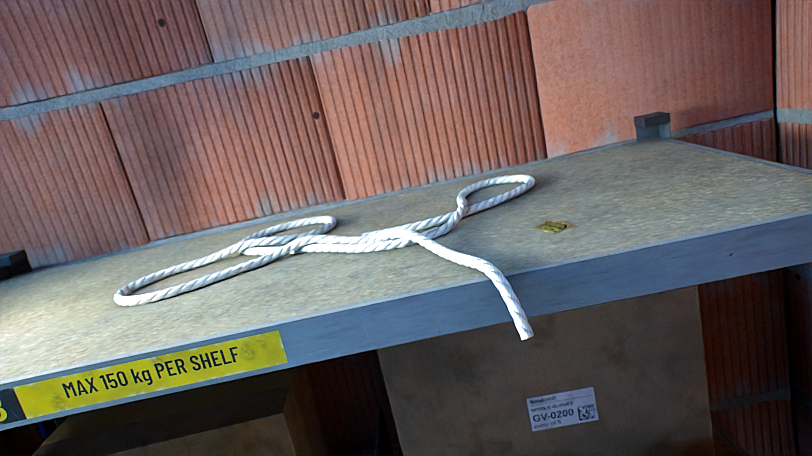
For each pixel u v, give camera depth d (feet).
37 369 1.617
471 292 1.527
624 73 2.910
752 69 2.918
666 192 1.938
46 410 1.593
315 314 1.549
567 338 2.459
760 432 3.474
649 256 1.508
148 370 1.568
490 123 2.965
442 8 2.819
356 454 3.315
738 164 2.078
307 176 3.019
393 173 3.025
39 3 2.785
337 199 3.058
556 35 2.857
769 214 1.544
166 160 2.987
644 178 2.172
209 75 2.881
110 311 2.007
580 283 1.525
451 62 2.882
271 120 2.941
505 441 2.591
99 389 1.580
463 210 2.108
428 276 1.643
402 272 1.727
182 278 2.227
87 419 2.799
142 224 3.081
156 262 2.598
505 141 2.990
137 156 2.980
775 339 3.311
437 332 1.556
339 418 3.408
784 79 2.859
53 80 2.876
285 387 2.663
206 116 2.932
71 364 1.595
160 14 2.804
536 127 2.974
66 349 1.724
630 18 2.842
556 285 1.525
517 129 2.975
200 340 1.554
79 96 2.903
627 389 2.521
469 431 2.579
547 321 2.440
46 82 2.878
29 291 2.584
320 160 2.998
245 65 2.872
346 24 2.830
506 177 2.606
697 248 1.504
